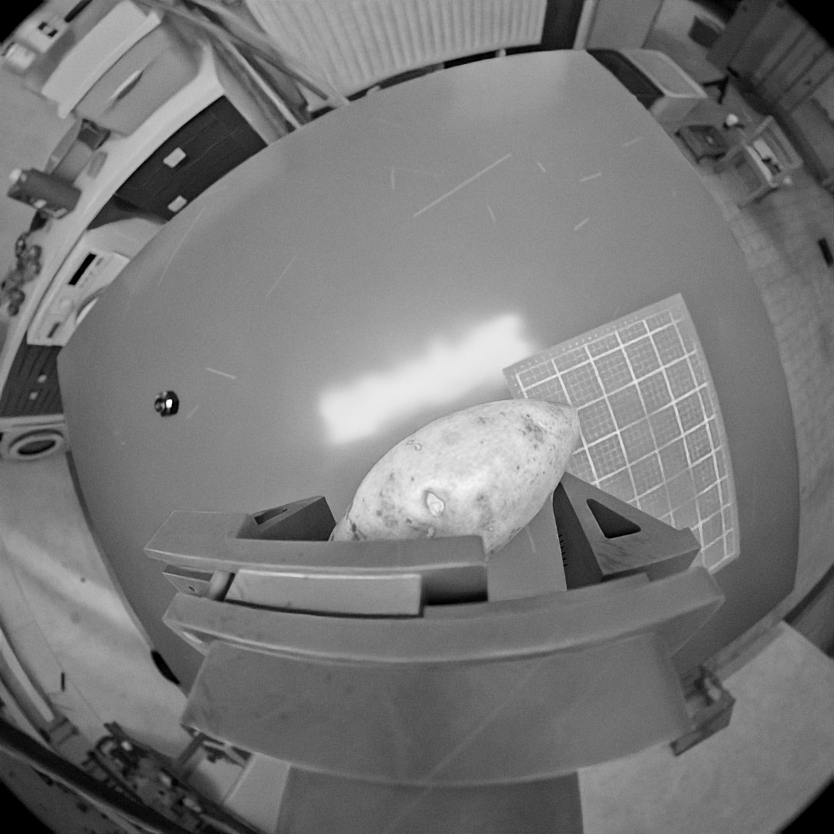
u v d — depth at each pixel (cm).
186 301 45.0
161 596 50.2
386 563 5.4
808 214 84.5
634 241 35.1
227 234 43.4
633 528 7.7
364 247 40.4
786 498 32.0
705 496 34.9
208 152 64.0
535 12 62.7
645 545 6.8
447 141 37.8
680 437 35.3
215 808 69.2
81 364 51.2
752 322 32.3
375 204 39.9
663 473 35.9
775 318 100.8
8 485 102.1
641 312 35.4
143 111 42.9
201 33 42.3
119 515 50.8
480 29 73.4
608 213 35.3
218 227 43.7
